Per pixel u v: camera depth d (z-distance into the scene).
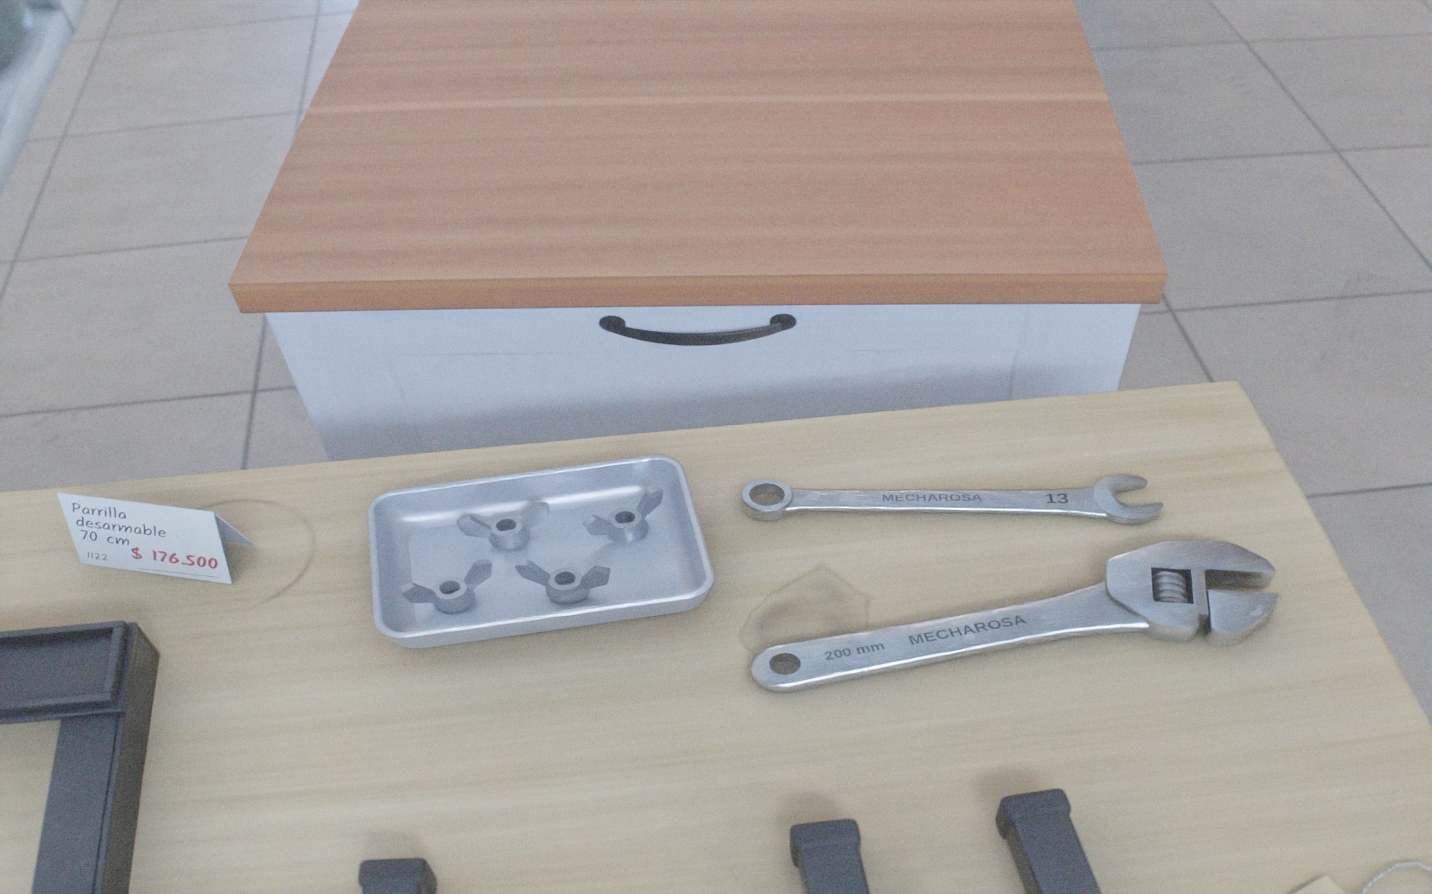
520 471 0.656
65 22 2.685
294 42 2.642
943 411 0.674
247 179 2.312
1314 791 0.521
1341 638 0.570
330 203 0.865
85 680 0.546
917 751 0.542
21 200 2.304
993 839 0.514
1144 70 2.453
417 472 0.658
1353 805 0.516
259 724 0.562
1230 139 2.290
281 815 0.532
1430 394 1.847
